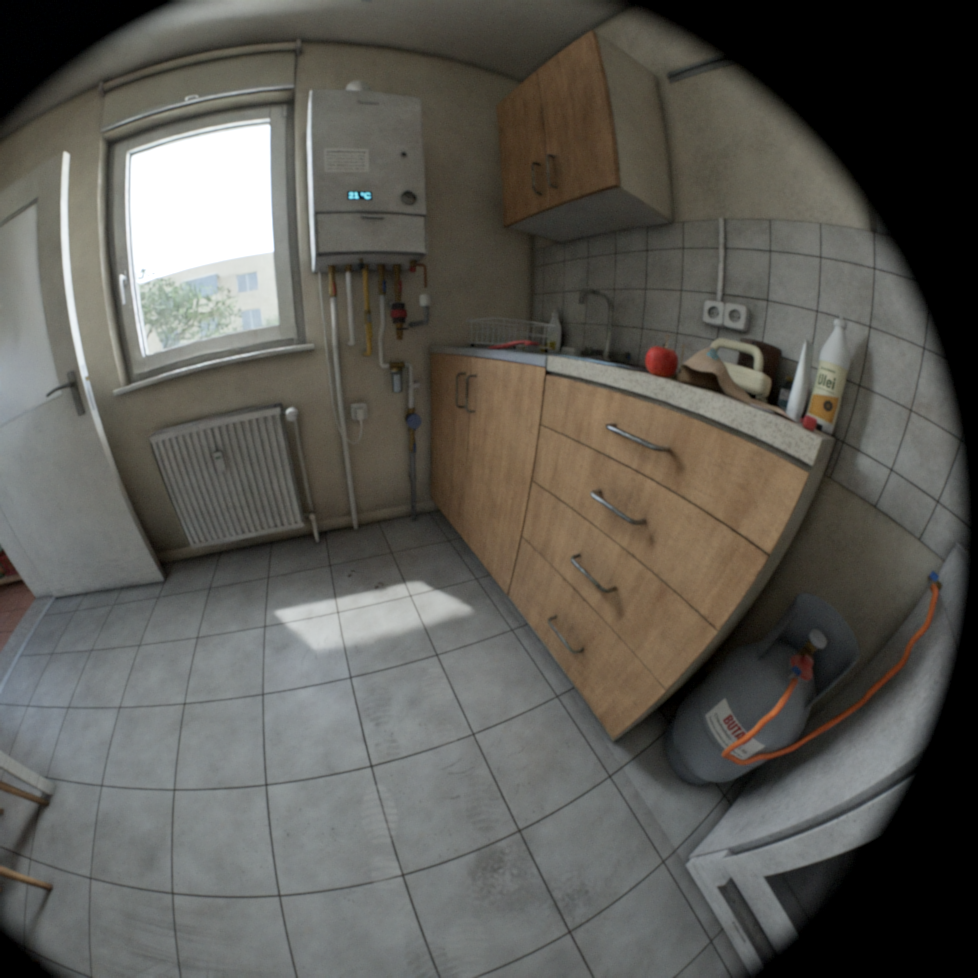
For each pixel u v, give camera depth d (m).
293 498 1.372
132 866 0.333
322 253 0.796
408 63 0.467
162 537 1.376
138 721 0.709
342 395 1.293
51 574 1.066
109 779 0.516
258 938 0.278
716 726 0.421
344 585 1.306
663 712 0.694
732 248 0.375
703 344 0.607
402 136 0.577
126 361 0.976
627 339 0.881
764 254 0.297
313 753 0.716
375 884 0.428
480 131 0.745
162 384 1.036
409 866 0.466
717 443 0.321
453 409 1.222
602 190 0.479
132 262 0.761
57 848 0.262
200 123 0.481
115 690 0.785
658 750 0.600
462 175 0.882
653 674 0.484
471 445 1.141
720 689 0.450
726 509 0.325
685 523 0.404
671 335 0.704
